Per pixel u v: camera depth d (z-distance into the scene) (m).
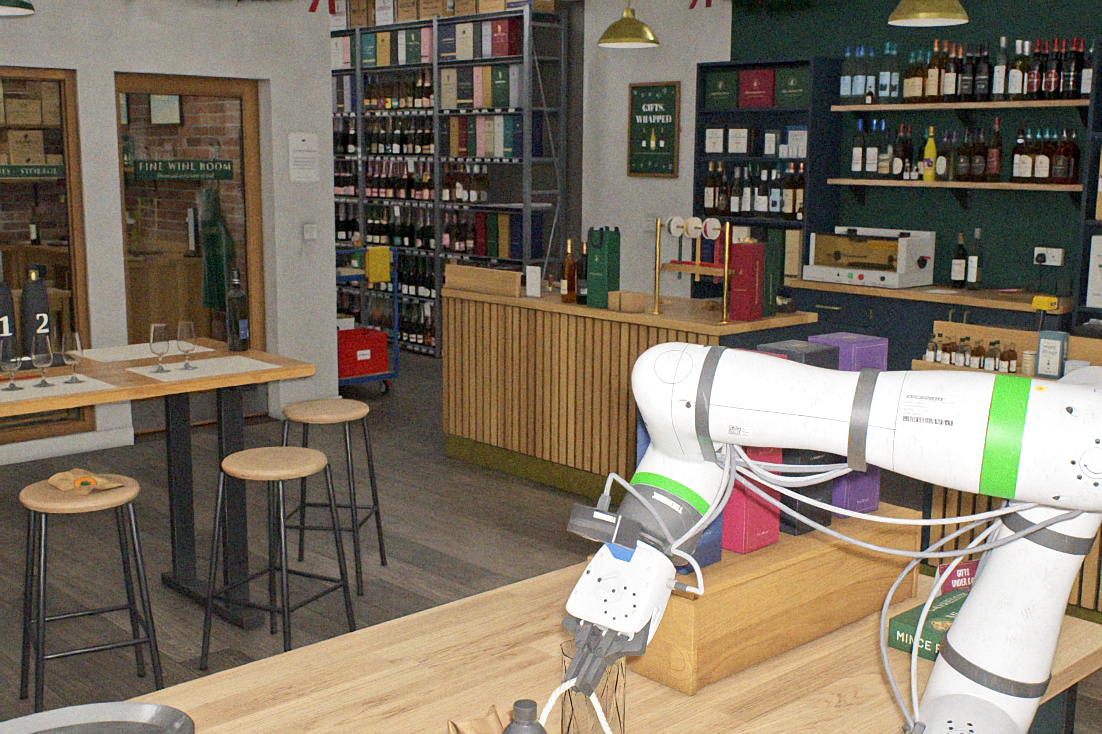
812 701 1.805
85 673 3.937
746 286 5.409
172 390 3.914
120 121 6.869
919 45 7.009
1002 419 1.212
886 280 6.803
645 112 8.569
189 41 6.910
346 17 10.579
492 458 6.512
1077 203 6.360
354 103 10.445
